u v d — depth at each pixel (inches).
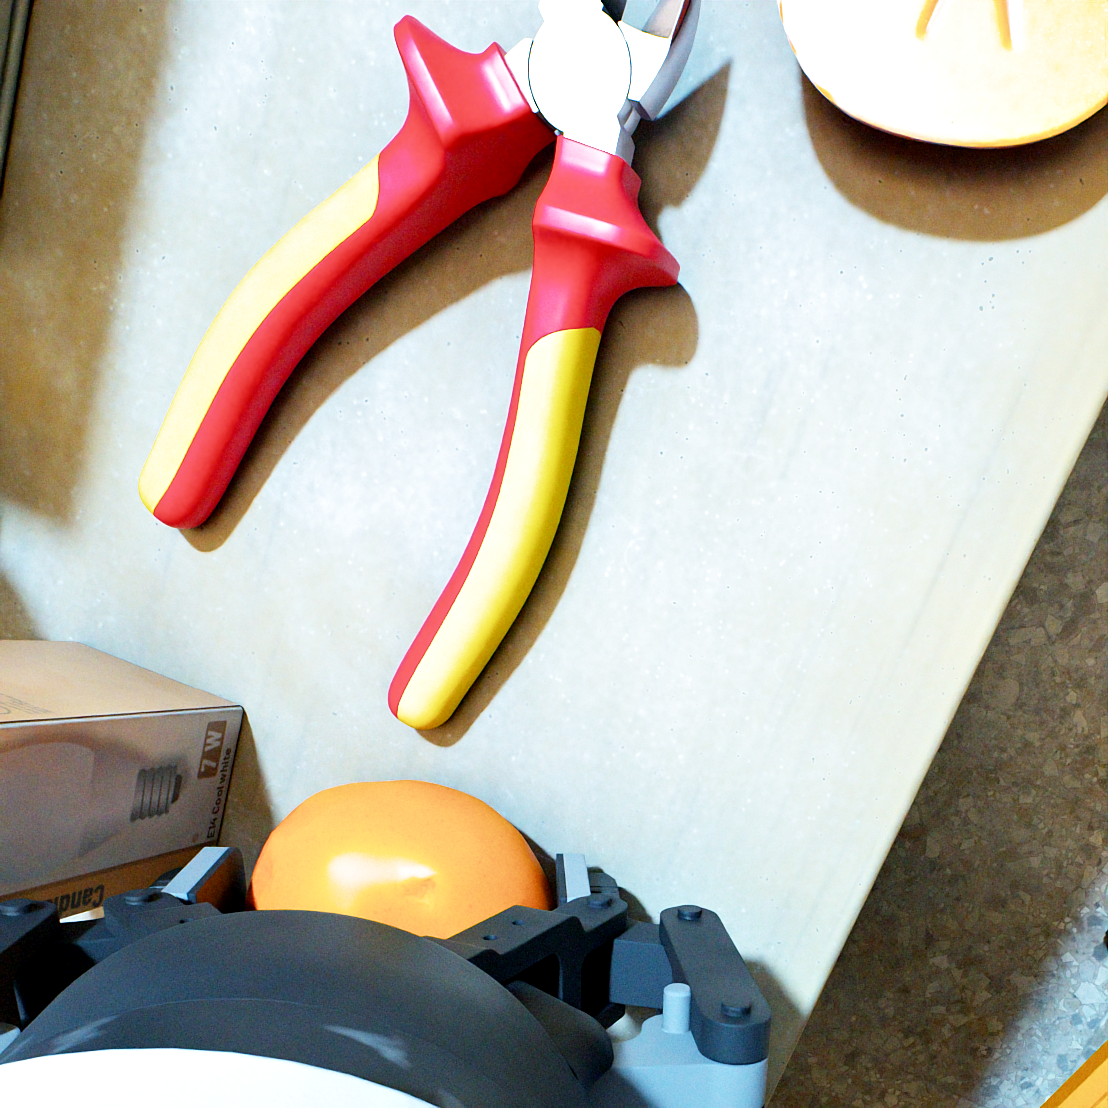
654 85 8.04
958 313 8.97
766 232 8.95
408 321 9.44
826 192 8.82
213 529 10.15
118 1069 3.22
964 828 39.70
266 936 4.95
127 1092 3.10
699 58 8.65
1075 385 9.03
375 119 9.02
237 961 4.67
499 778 10.55
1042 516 9.36
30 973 7.71
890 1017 42.13
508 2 8.68
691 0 7.86
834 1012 42.32
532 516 9.12
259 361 9.08
